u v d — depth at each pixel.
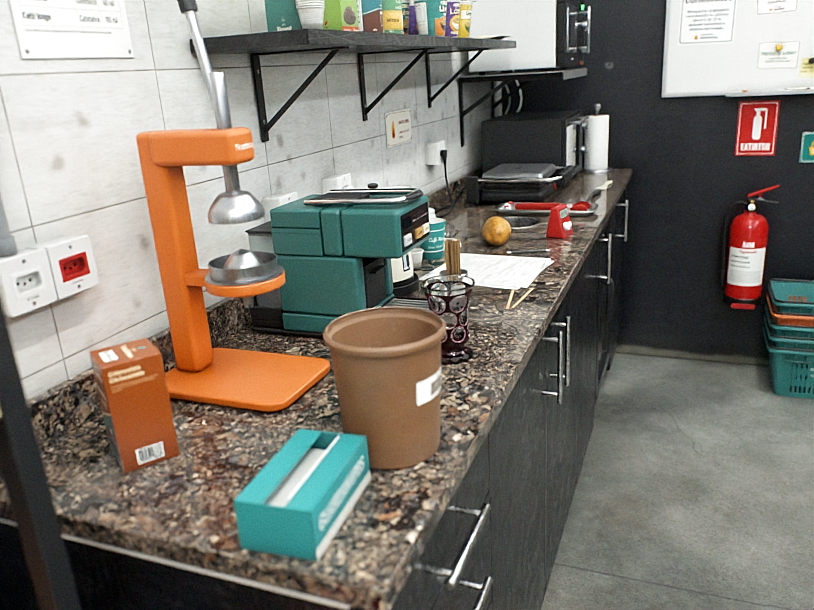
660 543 2.069
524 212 2.283
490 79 2.589
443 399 1.054
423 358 0.839
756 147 2.910
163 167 1.045
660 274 3.221
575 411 2.059
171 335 1.147
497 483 1.195
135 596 0.829
